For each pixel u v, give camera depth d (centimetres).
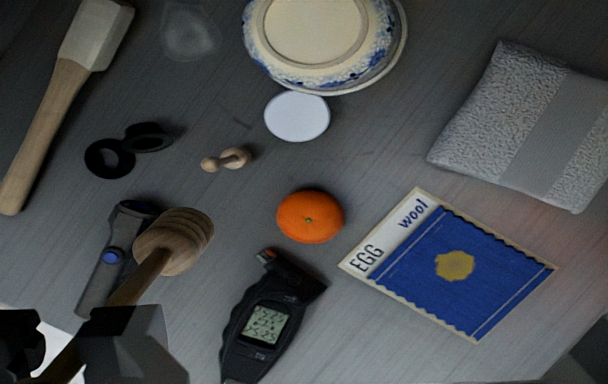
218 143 52.5
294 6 39.9
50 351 154.8
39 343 14.7
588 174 48.6
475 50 49.7
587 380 144.1
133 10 49.5
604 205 50.8
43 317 56.2
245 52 51.1
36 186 54.3
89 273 55.2
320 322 54.2
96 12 47.5
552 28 49.0
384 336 54.0
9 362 13.3
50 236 54.9
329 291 53.7
